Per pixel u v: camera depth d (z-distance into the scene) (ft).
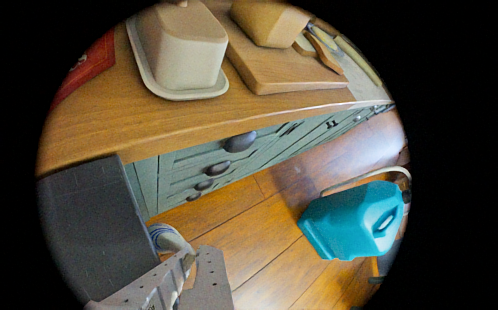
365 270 4.874
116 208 0.410
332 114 1.897
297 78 0.851
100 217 0.389
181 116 0.576
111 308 0.164
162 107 0.559
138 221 0.420
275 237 3.988
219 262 0.284
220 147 1.190
